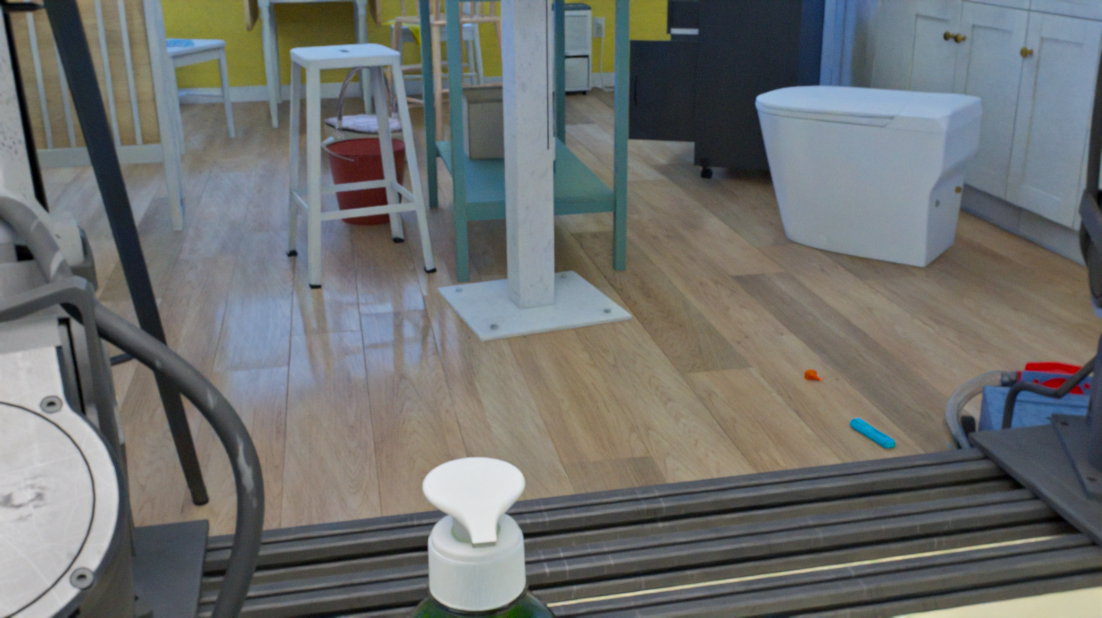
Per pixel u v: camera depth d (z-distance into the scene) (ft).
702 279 10.827
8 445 0.712
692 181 14.594
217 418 0.861
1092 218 1.951
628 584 1.855
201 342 9.387
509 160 9.697
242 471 0.867
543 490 6.977
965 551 1.853
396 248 11.887
